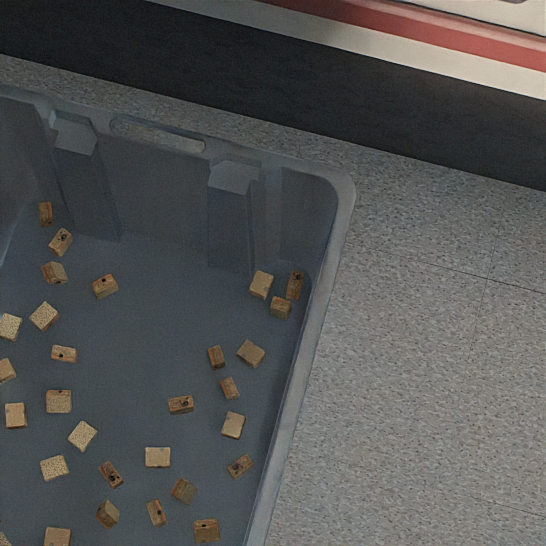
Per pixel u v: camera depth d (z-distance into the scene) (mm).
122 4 1845
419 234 2028
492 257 2019
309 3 1608
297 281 1968
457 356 1975
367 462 1930
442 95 1846
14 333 1955
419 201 2043
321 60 1844
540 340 1984
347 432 1942
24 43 2045
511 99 1804
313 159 2060
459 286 2006
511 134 1900
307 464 1928
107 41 1963
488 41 1581
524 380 1966
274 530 1902
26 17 1960
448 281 2008
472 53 1617
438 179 2053
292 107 2006
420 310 1995
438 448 1937
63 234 1991
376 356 1974
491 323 1990
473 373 1968
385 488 1920
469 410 1953
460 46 1609
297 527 1903
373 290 2002
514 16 1551
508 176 2031
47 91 2087
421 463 1931
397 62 1726
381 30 1623
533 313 1995
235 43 1864
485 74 1695
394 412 1951
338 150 2065
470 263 2016
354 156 2062
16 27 2000
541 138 1887
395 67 1807
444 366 1971
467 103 1848
